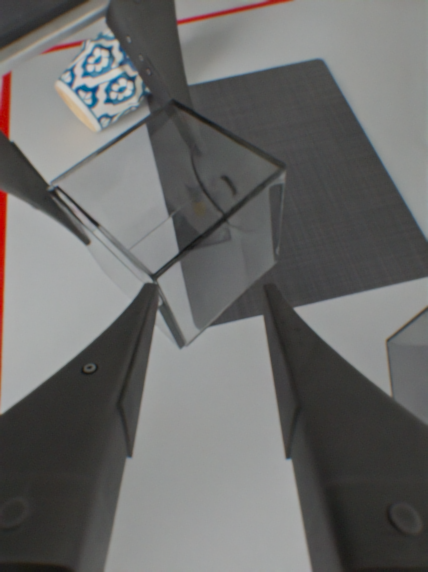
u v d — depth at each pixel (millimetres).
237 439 265
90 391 79
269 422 268
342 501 58
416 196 345
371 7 479
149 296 117
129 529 245
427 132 378
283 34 467
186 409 276
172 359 294
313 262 320
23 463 63
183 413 275
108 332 99
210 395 279
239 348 294
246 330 300
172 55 189
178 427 271
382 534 54
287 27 473
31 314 320
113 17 184
